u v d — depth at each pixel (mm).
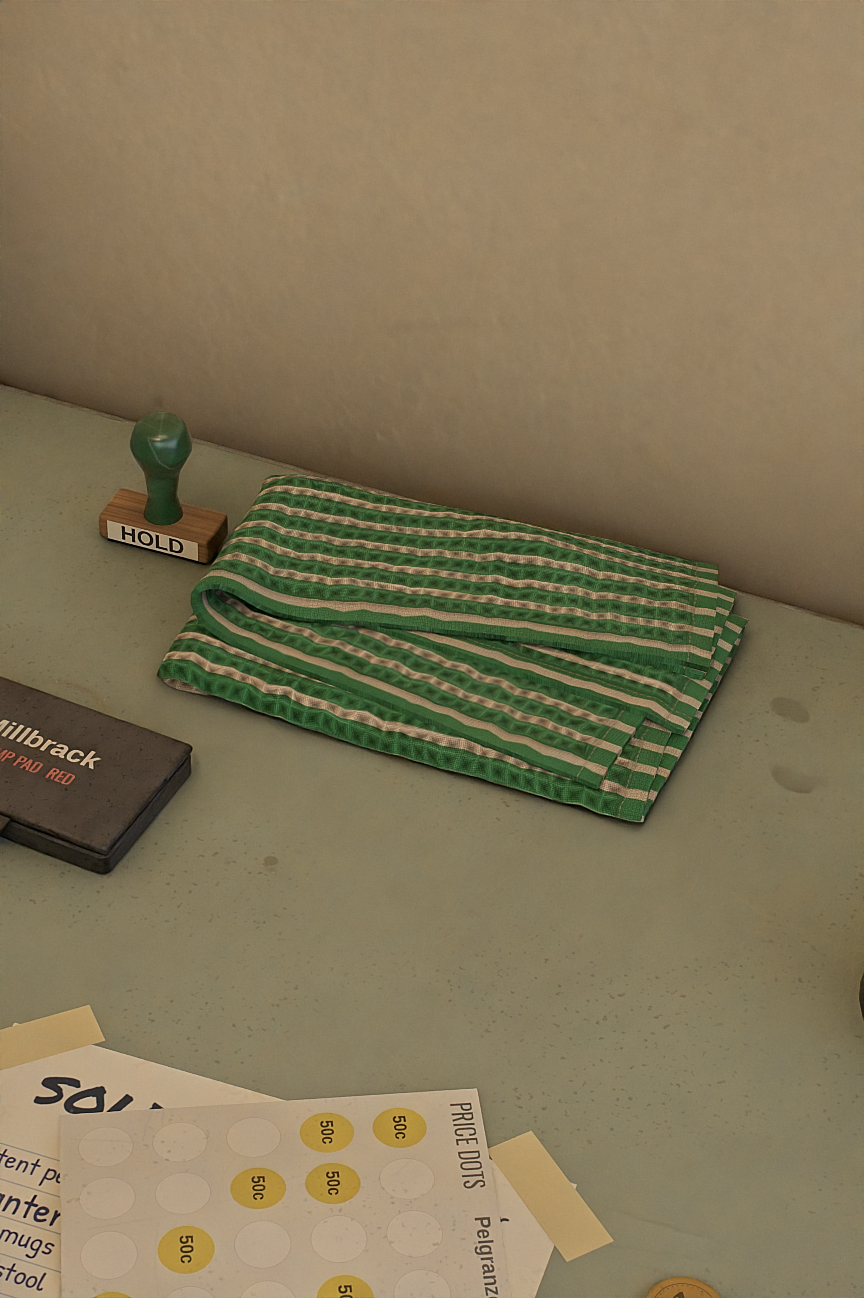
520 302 1178
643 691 1119
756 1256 919
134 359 1285
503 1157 947
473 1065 981
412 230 1178
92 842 1040
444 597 1153
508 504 1248
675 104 1090
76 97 1206
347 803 1086
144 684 1138
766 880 1061
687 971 1021
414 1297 899
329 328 1228
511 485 1240
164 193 1219
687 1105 970
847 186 1081
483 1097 969
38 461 1258
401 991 1008
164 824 1072
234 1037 987
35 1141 945
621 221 1133
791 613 1192
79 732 1089
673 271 1137
